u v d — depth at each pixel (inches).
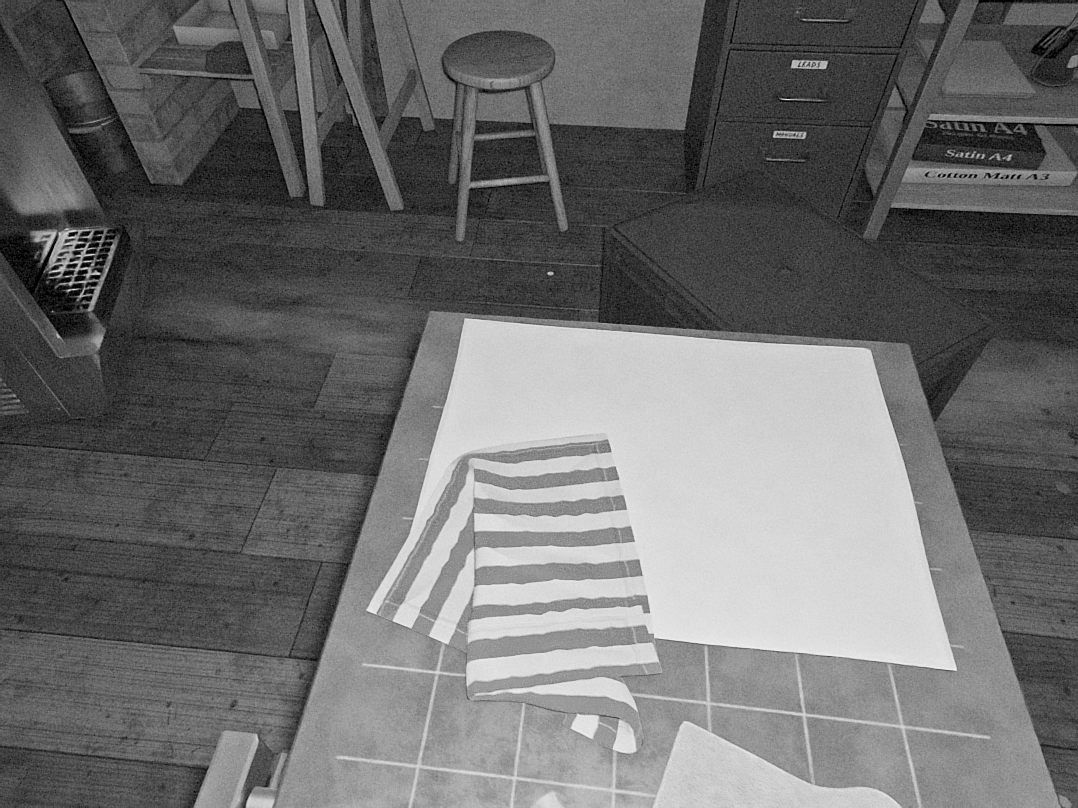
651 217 57.38
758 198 58.90
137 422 65.87
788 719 15.82
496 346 23.26
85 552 57.24
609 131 98.95
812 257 53.82
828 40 66.53
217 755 15.95
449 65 72.85
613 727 15.59
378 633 17.17
